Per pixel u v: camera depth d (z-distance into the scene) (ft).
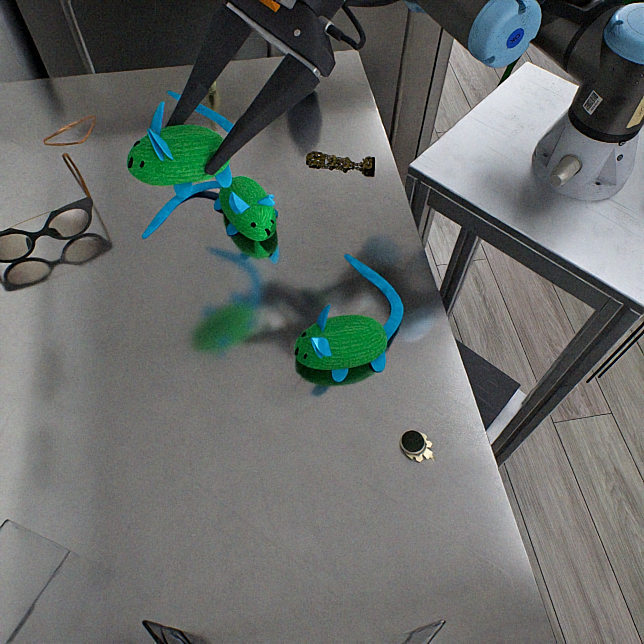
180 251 2.260
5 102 2.703
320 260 2.246
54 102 2.707
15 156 2.519
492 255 6.371
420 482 1.801
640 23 2.026
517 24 1.593
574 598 4.591
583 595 4.603
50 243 2.272
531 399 3.154
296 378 1.982
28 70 3.800
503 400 4.580
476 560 1.685
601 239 2.385
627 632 4.471
